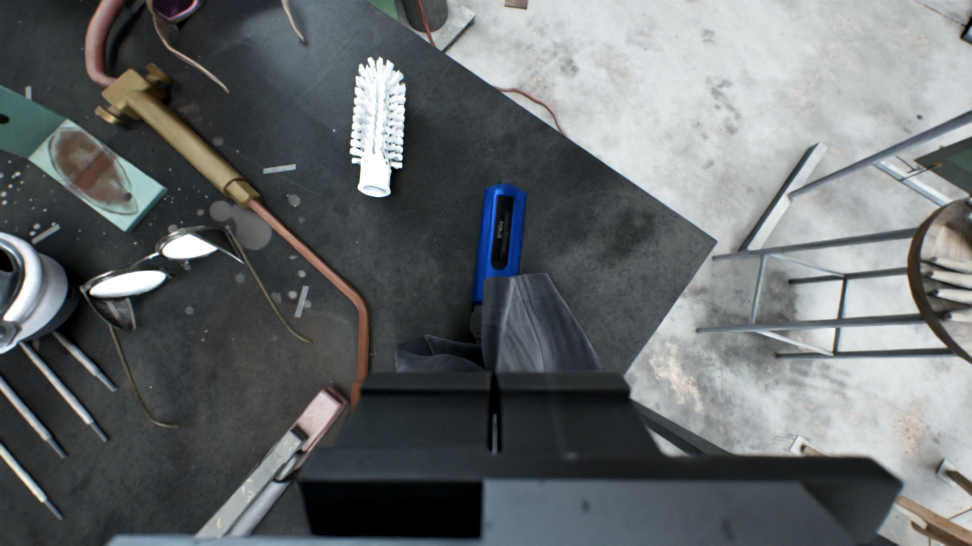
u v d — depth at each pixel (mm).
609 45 1301
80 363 304
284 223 325
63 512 280
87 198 327
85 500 282
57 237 327
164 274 304
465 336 300
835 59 1266
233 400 294
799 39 1286
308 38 365
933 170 805
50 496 283
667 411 1045
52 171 334
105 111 323
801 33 1291
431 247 317
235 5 375
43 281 285
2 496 284
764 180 1181
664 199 1177
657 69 1276
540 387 57
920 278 526
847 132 1209
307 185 332
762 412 1038
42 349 307
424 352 296
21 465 288
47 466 287
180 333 307
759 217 1156
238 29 369
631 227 316
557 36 1314
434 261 314
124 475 285
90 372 302
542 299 284
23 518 280
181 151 314
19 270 268
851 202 1159
